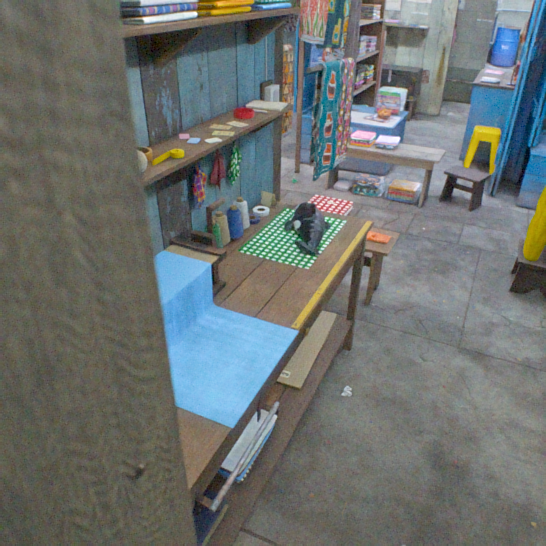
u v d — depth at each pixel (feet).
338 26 8.283
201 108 5.948
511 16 38.002
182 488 0.752
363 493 6.426
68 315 0.435
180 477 0.735
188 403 4.258
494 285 10.834
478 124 17.220
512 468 6.777
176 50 4.759
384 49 23.115
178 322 4.888
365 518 6.126
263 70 7.168
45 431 0.443
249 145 7.345
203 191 6.199
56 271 0.409
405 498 6.373
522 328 9.526
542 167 13.664
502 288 10.737
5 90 0.324
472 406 7.768
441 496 6.402
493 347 9.021
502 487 6.516
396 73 21.865
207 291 5.288
